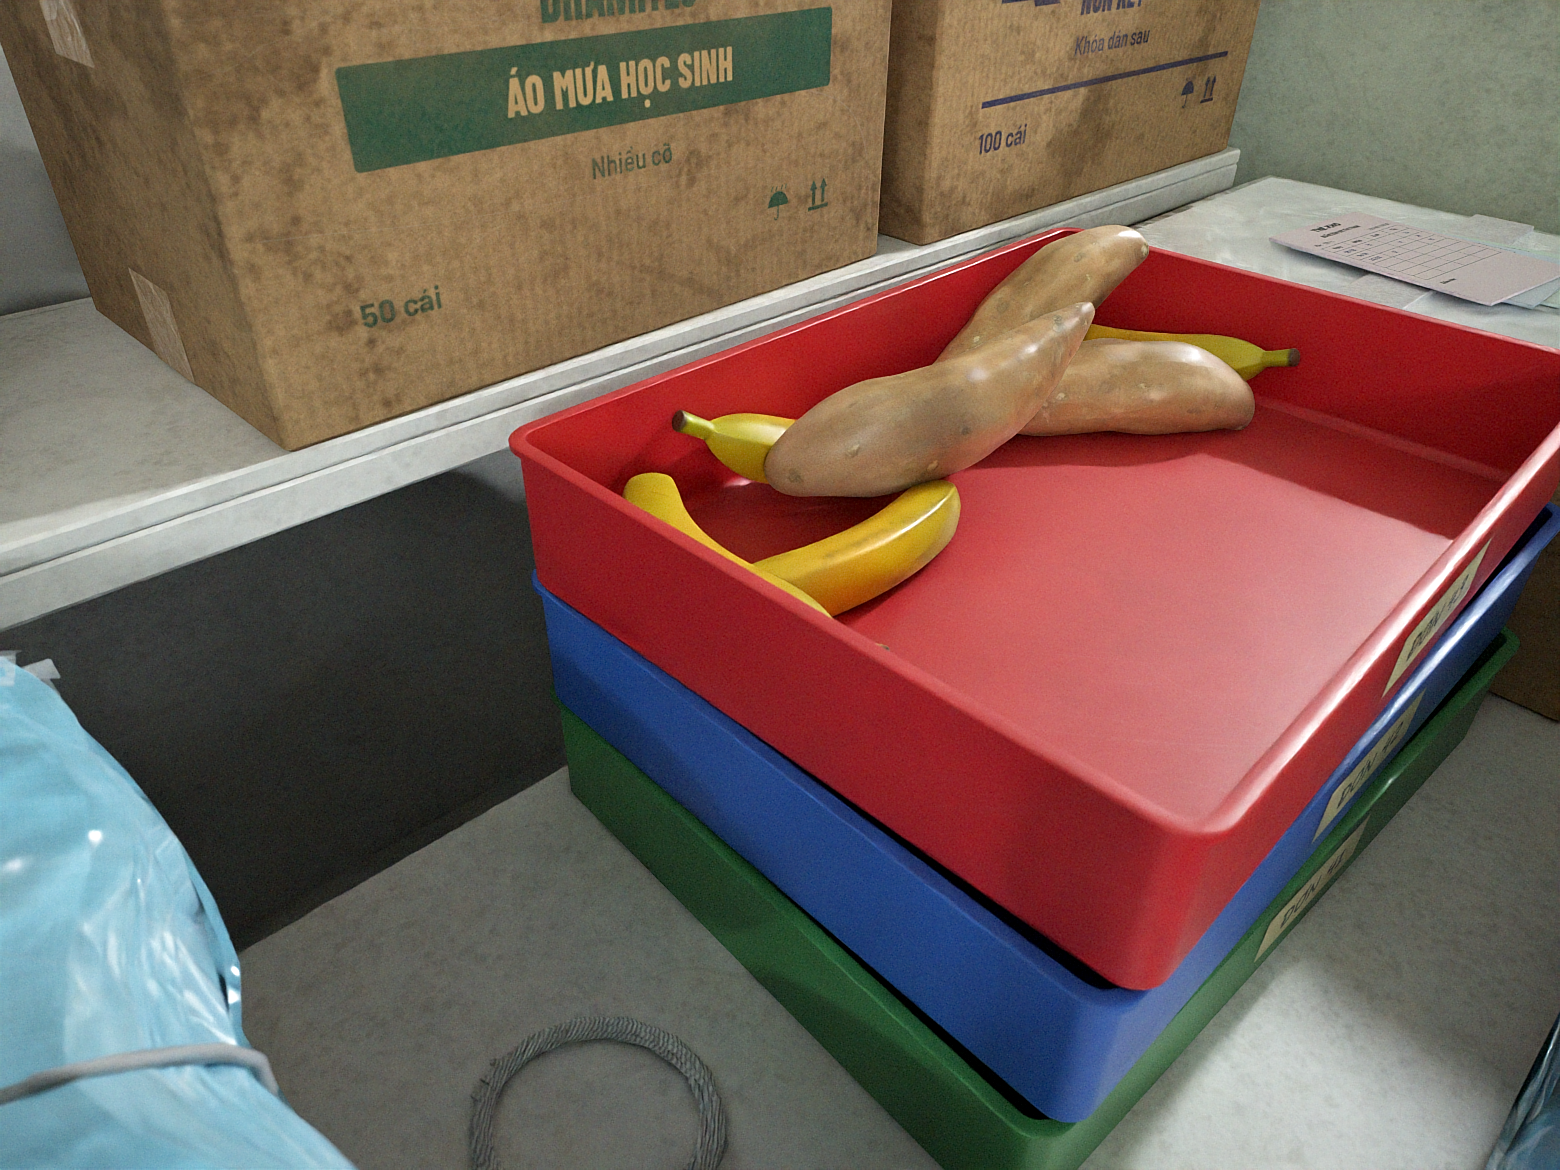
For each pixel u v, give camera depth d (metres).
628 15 0.508
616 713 0.509
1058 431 0.622
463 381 0.526
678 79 0.541
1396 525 0.558
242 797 0.842
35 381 0.538
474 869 0.568
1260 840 0.351
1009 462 0.609
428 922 0.540
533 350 0.547
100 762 0.308
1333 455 0.621
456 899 0.552
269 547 0.770
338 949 0.527
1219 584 0.512
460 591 0.905
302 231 0.442
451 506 0.863
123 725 0.751
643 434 0.522
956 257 0.755
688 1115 0.461
